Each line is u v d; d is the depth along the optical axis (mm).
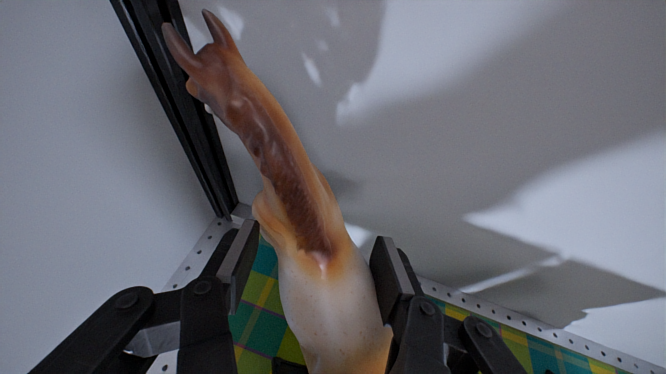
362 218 313
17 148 138
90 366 54
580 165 170
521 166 185
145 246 262
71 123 158
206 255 356
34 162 147
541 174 184
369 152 222
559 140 161
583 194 186
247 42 178
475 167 198
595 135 152
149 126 215
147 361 72
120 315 64
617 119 142
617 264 232
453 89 157
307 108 206
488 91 152
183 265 342
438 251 316
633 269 230
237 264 88
